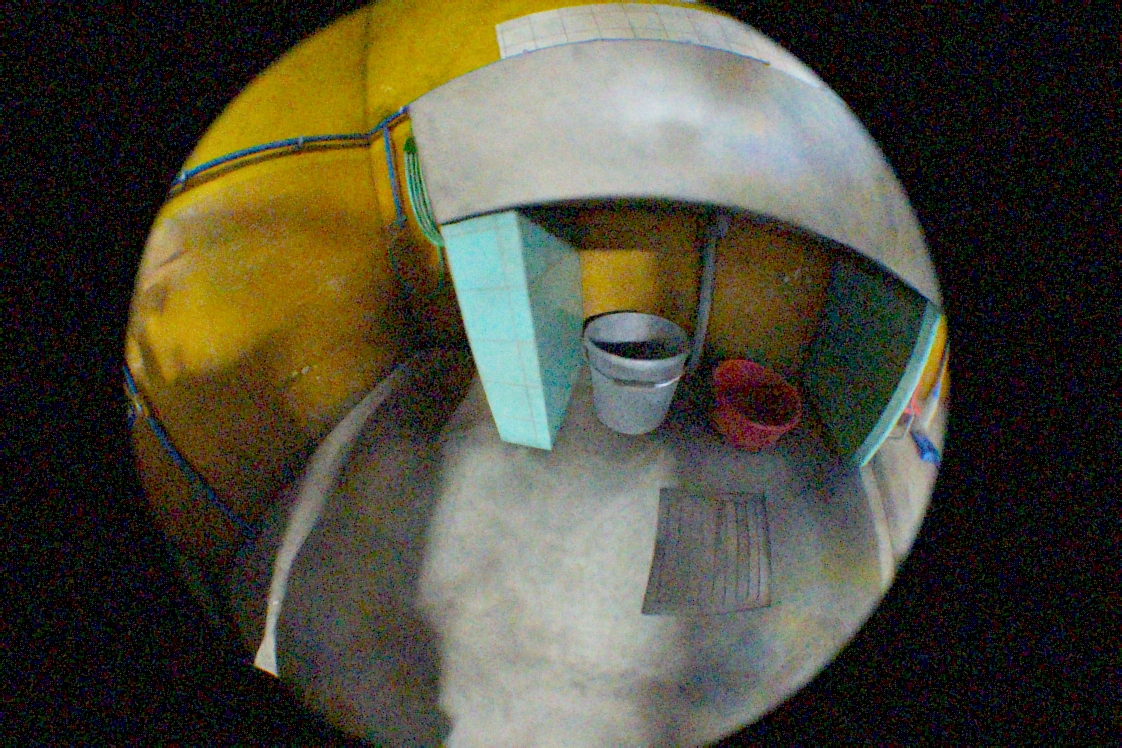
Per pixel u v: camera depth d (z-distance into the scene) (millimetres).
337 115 416
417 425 814
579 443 678
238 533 309
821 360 528
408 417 854
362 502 556
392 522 511
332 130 447
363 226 829
